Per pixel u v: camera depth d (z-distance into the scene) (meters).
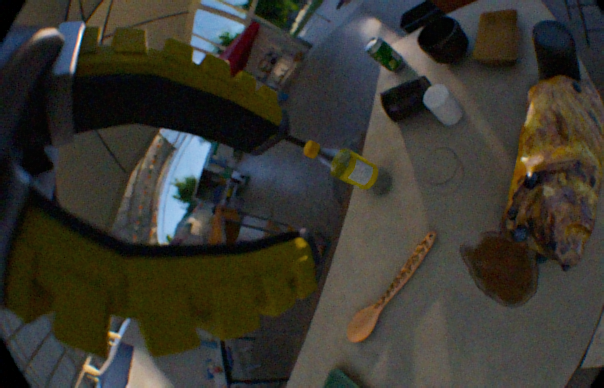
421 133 0.391
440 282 0.262
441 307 0.241
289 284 0.051
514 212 0.118
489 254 0.206
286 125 0.071
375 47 0.450
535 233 0.094
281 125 0.070
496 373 0.111
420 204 0.350
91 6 0.387
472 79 0.286
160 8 1.086
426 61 0.414
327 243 1.688
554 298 0.093
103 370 1.278
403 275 0.315
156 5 1.007
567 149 0.067
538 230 0.090
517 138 0.198
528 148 0.109
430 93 0.308
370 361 0.300
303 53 6.142
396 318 0.303
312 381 0.396
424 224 0.329
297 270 0.050
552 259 0.082
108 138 1.391
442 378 0.174
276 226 1.687
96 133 1.193
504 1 0.174
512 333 0.126
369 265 0.412
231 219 1.338
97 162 1.275
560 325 0.066
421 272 0.300
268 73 7.550
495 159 0.232
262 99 0.065
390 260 0.369
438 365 0.193
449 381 0.161
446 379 0.167
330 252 1.007
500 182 0.218
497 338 0.141
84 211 1.121
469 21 0.284
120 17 0.754
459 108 0.295
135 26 0.991
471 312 0.195
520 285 0.147
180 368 1.904
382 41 0.441
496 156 0.231
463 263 0.239
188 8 1.422
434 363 0.200
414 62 0.455
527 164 0.108
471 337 0.176
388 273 0.361
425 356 0.220
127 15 0.807
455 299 0.227
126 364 1.328
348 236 0.507
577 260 0.050
